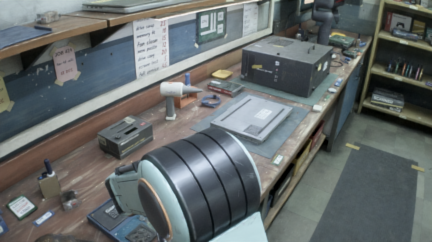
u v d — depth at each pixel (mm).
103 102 1138
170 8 943
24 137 885
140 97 1306
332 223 1732
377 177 2103
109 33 945
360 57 2228
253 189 178
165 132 1204
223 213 167
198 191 160
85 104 1068
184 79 1537
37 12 821
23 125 895
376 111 3075
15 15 762
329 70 1810
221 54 1812
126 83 1243
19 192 858
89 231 753
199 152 174
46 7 842
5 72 791
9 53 559
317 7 2205
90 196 871
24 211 781
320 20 2225
